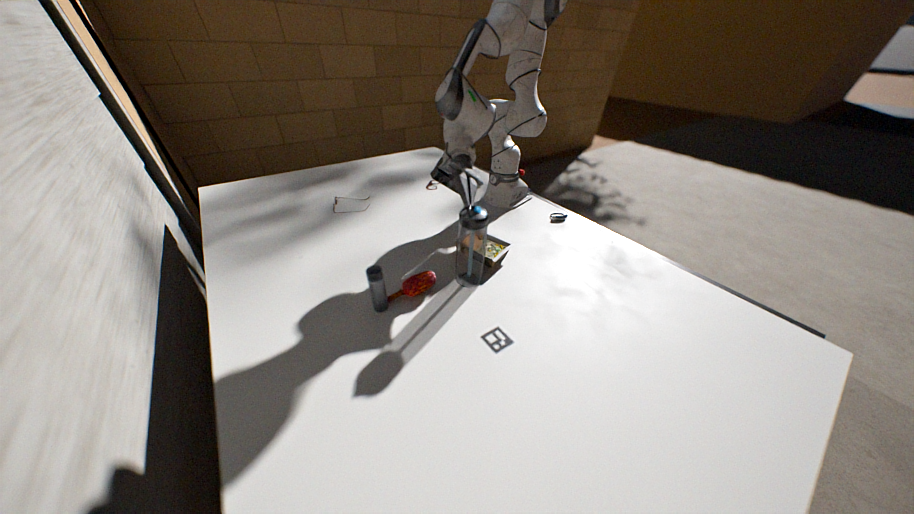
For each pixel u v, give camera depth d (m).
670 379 0.611
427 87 2.549
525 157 3.844
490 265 0.877
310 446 0.488
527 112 0.965
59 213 0.594
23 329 0.416
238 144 1.981
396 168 1.509
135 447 0.534
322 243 0.953
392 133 2.585
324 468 0.464
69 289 0.532
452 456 0.484
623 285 0.843
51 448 0.383
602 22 3.367
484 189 1.341
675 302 0.795
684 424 0.539
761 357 0.663
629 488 0.458
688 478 0.472
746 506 0.445
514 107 0.981
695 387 0.598
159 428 0.619
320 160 2.348
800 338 0.711
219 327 0.673
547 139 3.915
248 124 1.955
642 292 0.822
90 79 1.038
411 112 2.585
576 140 4.330
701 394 0.587
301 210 1.122
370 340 0.660
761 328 0.732
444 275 0.849
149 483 0.529
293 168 2.262
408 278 0.760
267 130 2.034
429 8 2.227
